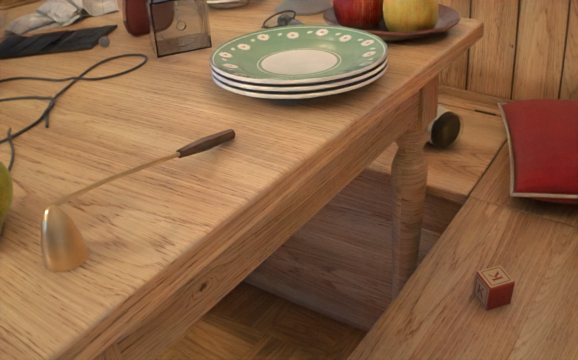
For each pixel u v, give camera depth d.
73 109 0.629
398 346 0.698
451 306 0.750
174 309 0.495
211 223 0.419
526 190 0.878
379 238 1.180
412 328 0.722
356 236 1.214
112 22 0.964
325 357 1.285
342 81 0.557
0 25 1.066
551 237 0.857
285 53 0.664
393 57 0.699
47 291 0.361
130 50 0.804
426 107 0.863
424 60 0.686
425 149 1.122
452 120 1.091
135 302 0.362
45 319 0.338
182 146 0.527
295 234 1.321
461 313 0.737
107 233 0.415
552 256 0.818
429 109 0.876
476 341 0.692
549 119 0.983
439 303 0.757
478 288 0.746
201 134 0.546
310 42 0.687
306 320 1.391
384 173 1.058
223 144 0.525
